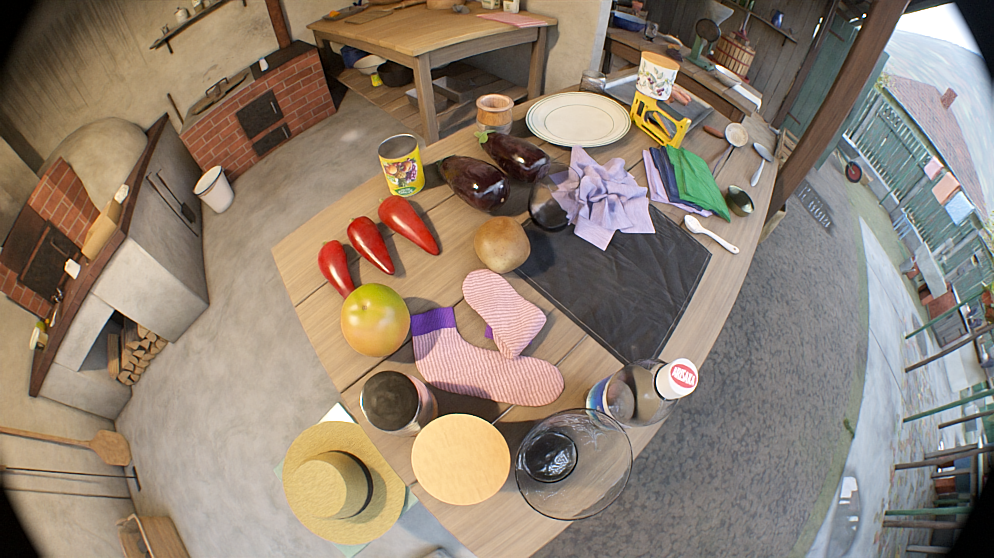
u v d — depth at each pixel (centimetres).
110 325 89.0
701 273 51.0
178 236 114.9
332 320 46.2
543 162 55.4
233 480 81.6
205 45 117.4
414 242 52.3
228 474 82.5
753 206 57.7
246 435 94.7
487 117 60.7
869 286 133.5
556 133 69.3
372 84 193.8
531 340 45.0
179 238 115.5
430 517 86.9
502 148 57.3
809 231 161.0
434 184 60.8
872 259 151.4
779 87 201.1
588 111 75.7
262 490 82.7
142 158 85.2
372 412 30.5
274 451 93.4
